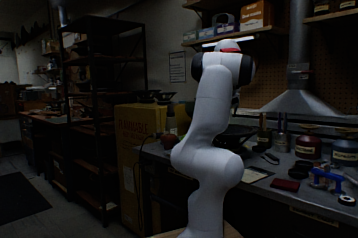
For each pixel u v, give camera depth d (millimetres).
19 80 6769
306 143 1189
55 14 4162
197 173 711
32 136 3615
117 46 2853
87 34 2003
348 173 1009
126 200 2147
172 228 1890
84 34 2835
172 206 1323
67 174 2727
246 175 1018
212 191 693
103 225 2259
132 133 1936
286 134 1297
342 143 1093
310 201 792
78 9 3486
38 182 3373
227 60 790
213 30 1529
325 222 786
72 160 2647
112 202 2430
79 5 3446
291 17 1299
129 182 2068
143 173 1555
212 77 719
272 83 1532
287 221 879
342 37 1239
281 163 1154
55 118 3018
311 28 1335
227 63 788
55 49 3835
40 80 5299
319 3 1182
